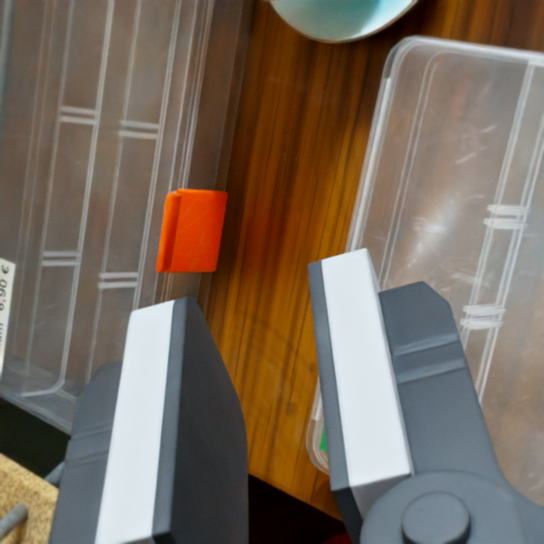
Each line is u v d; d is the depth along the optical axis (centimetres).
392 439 8.7
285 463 55.2
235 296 57.4
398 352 10.3
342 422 9.1
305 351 54.1
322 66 52.9
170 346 10.8
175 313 11.2
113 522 8.9
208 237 55.7
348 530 8.7
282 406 55.3
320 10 50.9
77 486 10.0
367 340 9.9
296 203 54.2
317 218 53.3
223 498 10.7
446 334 10.2
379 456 8.6
